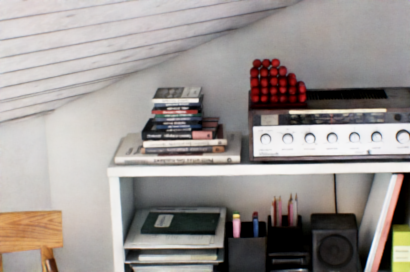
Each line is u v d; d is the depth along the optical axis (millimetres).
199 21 2712
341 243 2772
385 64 3001
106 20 2352
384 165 2658
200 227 2814
